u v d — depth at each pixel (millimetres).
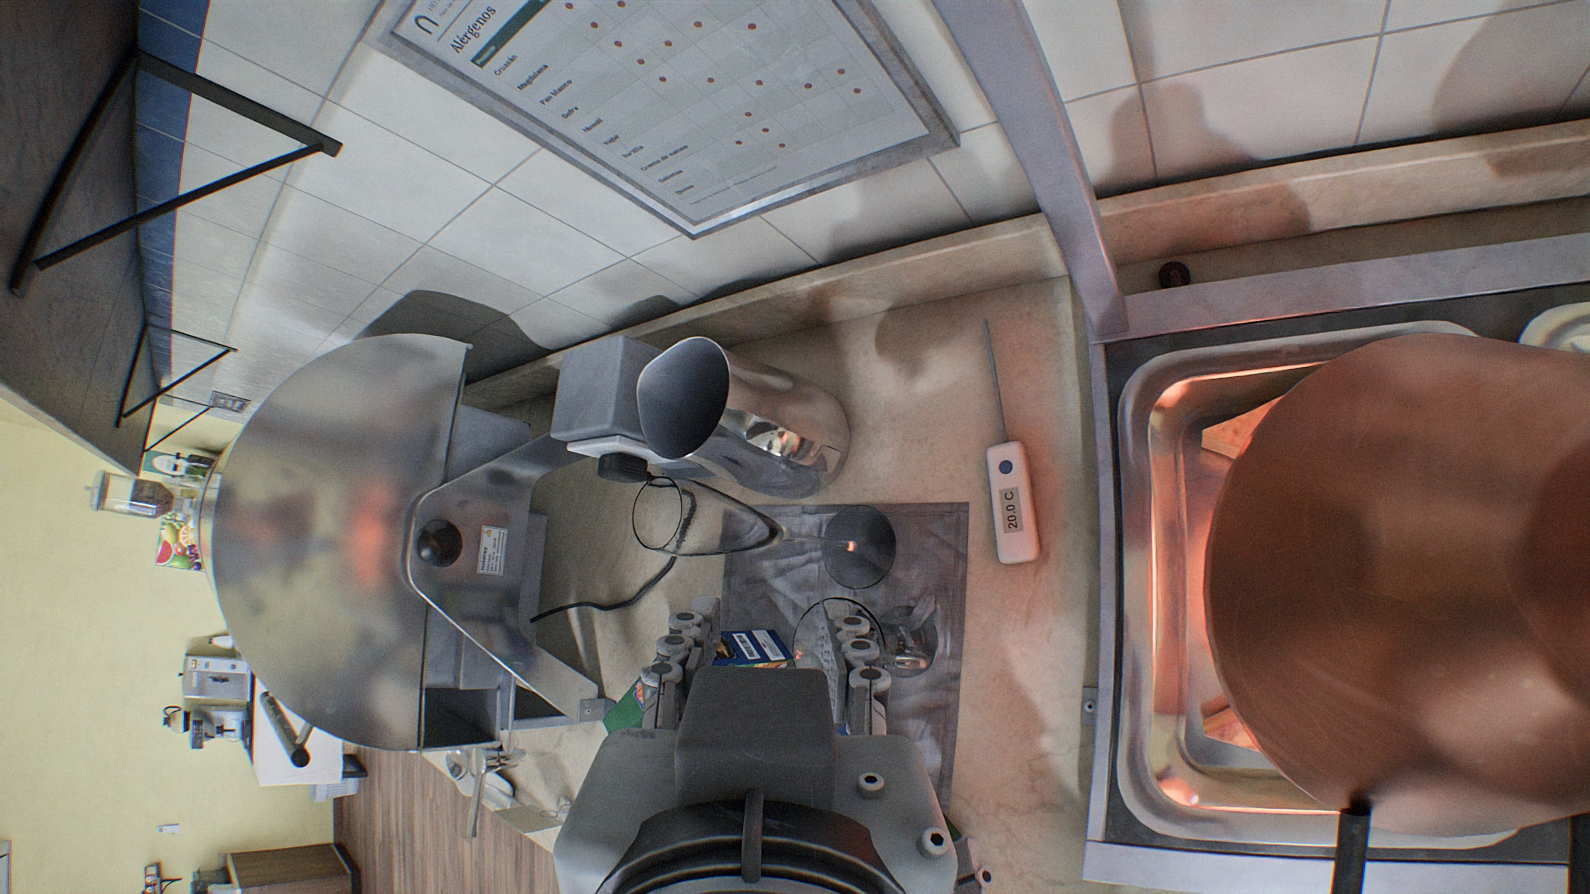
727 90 335
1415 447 95
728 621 598
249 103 305
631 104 347
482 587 574
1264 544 145
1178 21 245
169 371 954
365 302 651
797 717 116
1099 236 276
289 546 431
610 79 325
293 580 431
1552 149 202
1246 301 333
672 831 99
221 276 561
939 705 454
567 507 810
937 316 538
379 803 3042
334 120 341
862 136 370
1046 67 190
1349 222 327
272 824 3042
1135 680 312
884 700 199
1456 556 77
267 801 3059
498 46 292
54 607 2186
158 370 948
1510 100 210
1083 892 349
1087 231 273
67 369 337
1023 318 488
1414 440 96
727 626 598
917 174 411
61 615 2213
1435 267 257
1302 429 147
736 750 105
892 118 351
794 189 423
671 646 221
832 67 313
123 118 275
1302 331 307
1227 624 162
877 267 492
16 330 215
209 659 2794
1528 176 227
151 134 313
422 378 554
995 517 450
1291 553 131
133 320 582
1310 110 275
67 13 147
